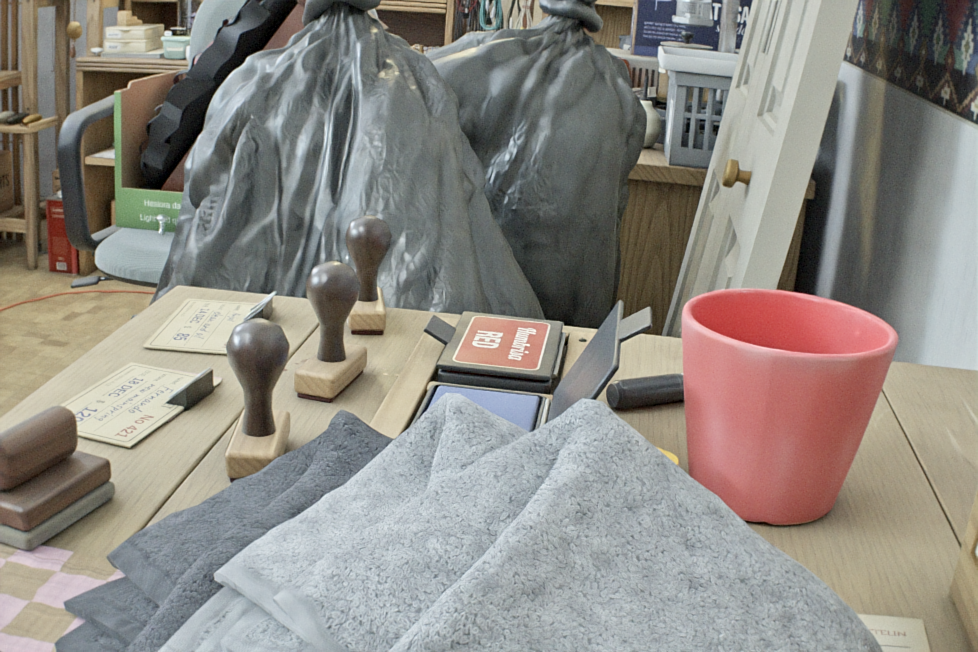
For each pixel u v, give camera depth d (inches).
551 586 12.90
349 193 38.45
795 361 19.18
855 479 23.13
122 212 77.76
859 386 19.64
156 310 30.42
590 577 13.27
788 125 39.56
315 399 25.24
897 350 47.19
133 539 17.39
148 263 72.34
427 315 31.64
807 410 19.59
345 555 13.27
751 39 58.80
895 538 20.66
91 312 117.15
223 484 21.03
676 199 68.37
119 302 121.00
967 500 22.37
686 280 63.66
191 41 85.62
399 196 38.29
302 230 40.12
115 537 18.74
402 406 24.55
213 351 27.48
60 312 116.42
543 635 12.32
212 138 40.73
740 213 46.59
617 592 13.21
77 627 15.62
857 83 60.71
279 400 25.13
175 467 21.52
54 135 150.28
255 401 21.38
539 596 12.72
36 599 16.54
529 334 28.49
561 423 15.90
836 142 66.01
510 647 12.06
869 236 54.93
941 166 42.58
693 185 67.21
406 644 11.75
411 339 29.65
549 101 53.24
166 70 119.79
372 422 23.62
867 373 19.59
